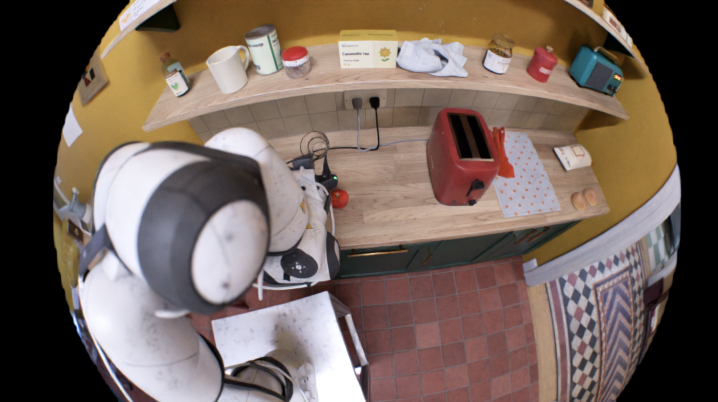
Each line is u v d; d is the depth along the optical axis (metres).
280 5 0.467
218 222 0.119
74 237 0.731
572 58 0.583
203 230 0.111
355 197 0.785
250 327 0.619
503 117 0.885
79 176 0.770
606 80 0.491
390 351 1.354
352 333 1.284
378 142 0.827
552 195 0.787
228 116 0.766
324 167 0.617
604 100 0.553
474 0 0.472
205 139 0.842
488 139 0.652
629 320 1.221
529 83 0.532
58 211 0.959
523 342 1.325
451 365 1.298
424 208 0.767
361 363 1.208
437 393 1.221
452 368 1.289
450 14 0.521
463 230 0.733
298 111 0.802
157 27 0.329
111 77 0.434
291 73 0.502
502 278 1.535
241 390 0.264
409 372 1.292
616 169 0.730
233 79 0.475
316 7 0.490
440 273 1.570
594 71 0.470
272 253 0.330
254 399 0.256
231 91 0.498
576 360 1.193
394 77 0.512
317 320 0.635
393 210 0.764
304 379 0.513
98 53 0.274
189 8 0.386
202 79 0.553
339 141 0.889
